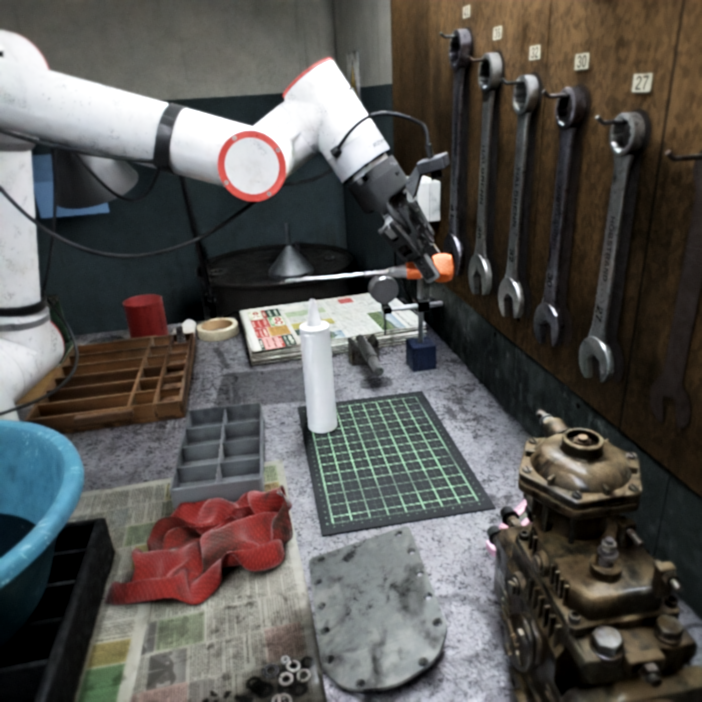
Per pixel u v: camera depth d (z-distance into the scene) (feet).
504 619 1.915
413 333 4.409
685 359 1.873
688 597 2.095
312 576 2.314
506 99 2.839
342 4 6.648
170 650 2.049
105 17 6.779
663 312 1.951
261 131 2.202
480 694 1.841
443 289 4.280
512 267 2.871
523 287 2.909
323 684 1.901
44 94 2.164
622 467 1.583
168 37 6.972
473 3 3.062
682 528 2.080
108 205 7.555
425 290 4.732
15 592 1.777
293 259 6.674
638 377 2.123
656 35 1.824
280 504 2.572
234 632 2.103
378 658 1.917
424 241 2.792
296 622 2.127
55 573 2.280
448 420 3.374
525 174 2.744
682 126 1.767
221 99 7.333
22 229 2.870
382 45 5.258
